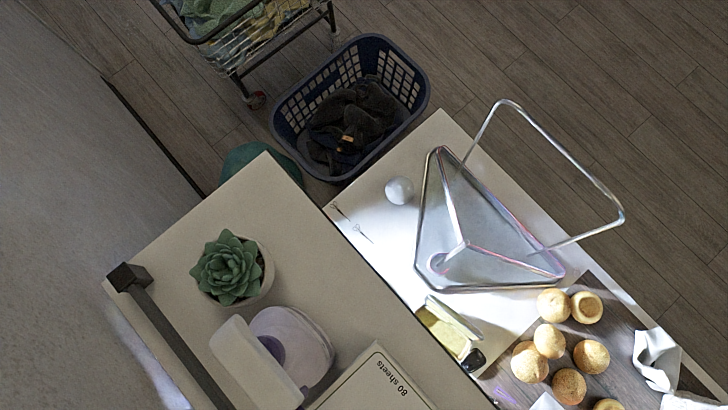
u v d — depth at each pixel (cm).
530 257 105.0
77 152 92.3
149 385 51.3
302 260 56.2
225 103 208.7
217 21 160.0
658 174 199.3
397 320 54.5
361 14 217.8
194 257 56.4
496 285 104.6
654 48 212.5
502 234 106.2
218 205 57.8
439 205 107.8
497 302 103.8
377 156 202.2
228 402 50.0
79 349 45.4
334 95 190.2
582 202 196.8
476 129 204.5
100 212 78.3
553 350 96.4
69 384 40.5
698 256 191.4
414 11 217.9
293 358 37.6
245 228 57.1
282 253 56.4
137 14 218.8
